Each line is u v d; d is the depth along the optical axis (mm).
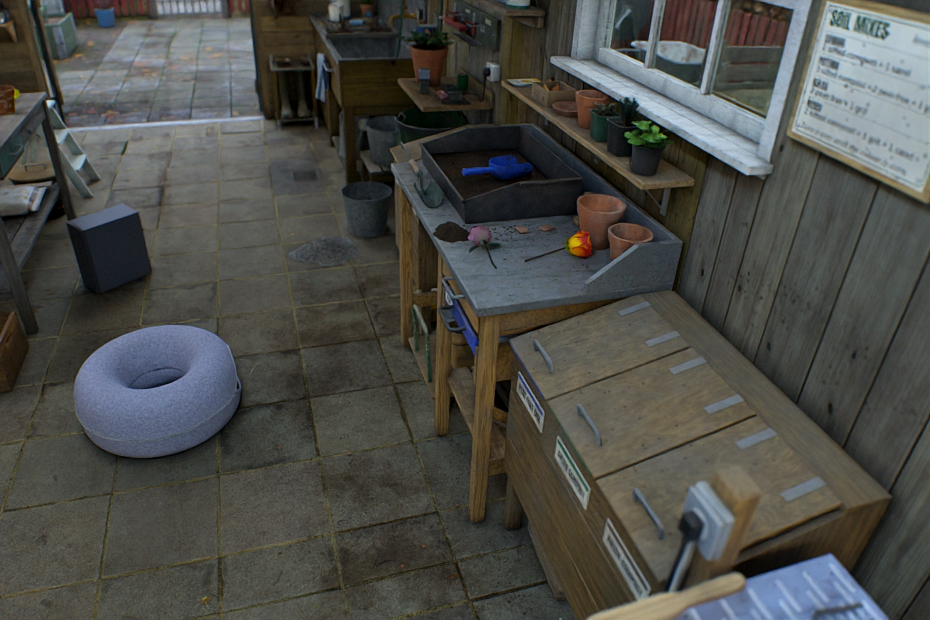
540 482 1806
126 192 4435
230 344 3040
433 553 2137
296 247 3858
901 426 1275
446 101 3176
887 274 1266
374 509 2278
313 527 2202
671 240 1871
